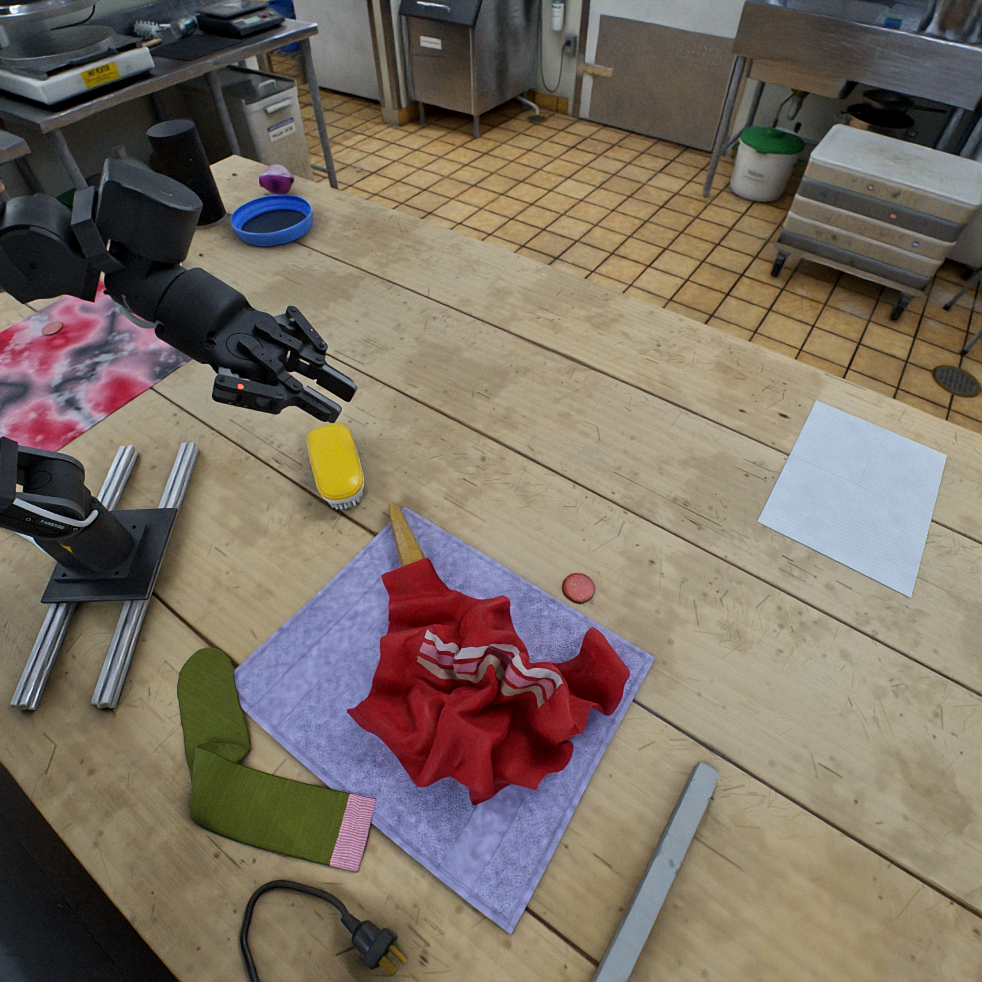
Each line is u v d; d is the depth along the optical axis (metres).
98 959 0.735
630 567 0.739
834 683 0.645
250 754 0.601
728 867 0.537
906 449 0.860
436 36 3.269
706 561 0.744
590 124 3.776
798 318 2.468
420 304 1.085
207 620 0.694
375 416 0.904
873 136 2.402
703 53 3.139
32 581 0.725
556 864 0.540
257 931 0.506
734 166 3.130
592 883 0.530
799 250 2.521
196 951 0.495
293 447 0.865
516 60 3.529
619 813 0.567
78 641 0.676
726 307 2.512
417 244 1.217
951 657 0.661
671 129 3.521
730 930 0.506
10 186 2.185
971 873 0.527
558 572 0.735
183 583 0.725
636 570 0.736
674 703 0.633
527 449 0.862
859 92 2.882
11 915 0.672
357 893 0.525
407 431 0.885
